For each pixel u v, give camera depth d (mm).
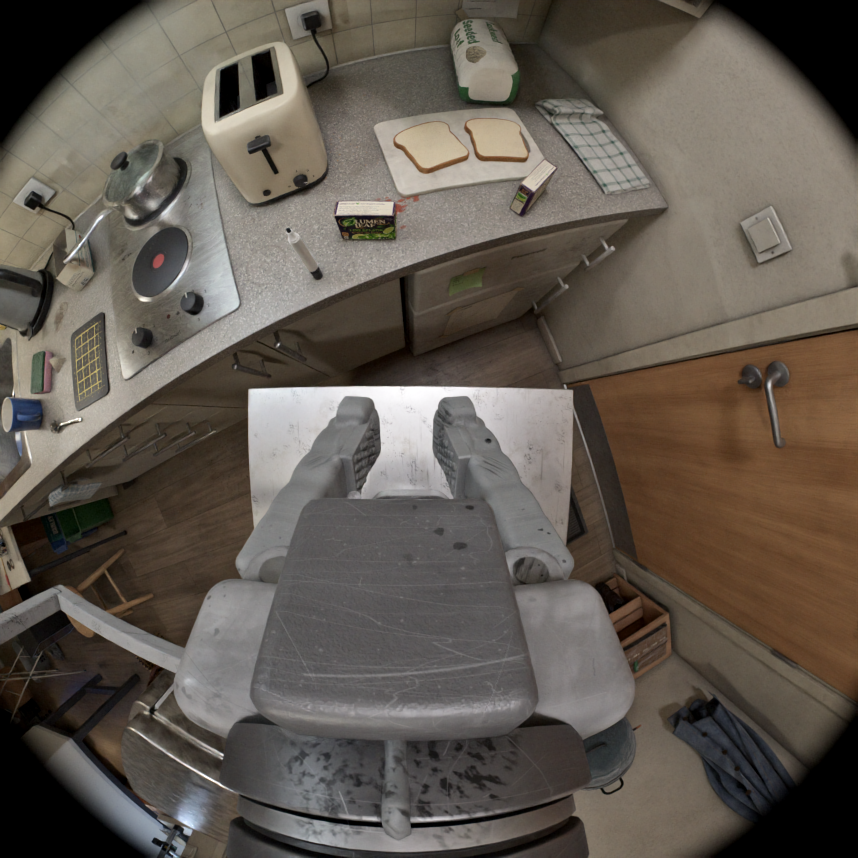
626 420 1054
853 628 229
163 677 642
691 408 717
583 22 325
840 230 180
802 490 405
